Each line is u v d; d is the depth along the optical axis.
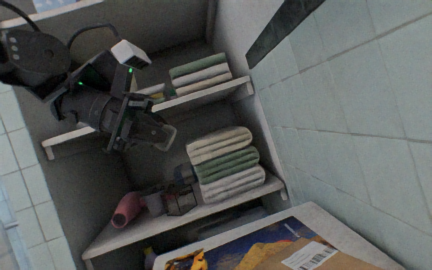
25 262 1.544
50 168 0.864
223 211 1.635
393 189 0.345
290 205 0.955
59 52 0.401
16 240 1.538
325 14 0.368
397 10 0.253
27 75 0.389
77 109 0.421
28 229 0.815
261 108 0.908
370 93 0.329
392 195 0.352
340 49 0.360
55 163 0.900
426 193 0.293
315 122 0.509
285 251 0.435
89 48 1.195
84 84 0.460
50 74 0.384
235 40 0.966
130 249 1.283
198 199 1.027
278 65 0.603
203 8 1.167
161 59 1.590
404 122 0.290
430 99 0.250
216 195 0.926
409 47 0.253
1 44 0.358
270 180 0.969
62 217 0.844
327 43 0.385
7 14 0.917
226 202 0.895
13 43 0.356
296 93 0.553
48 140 0.846
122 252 1.187
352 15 0.316
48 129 0.924
